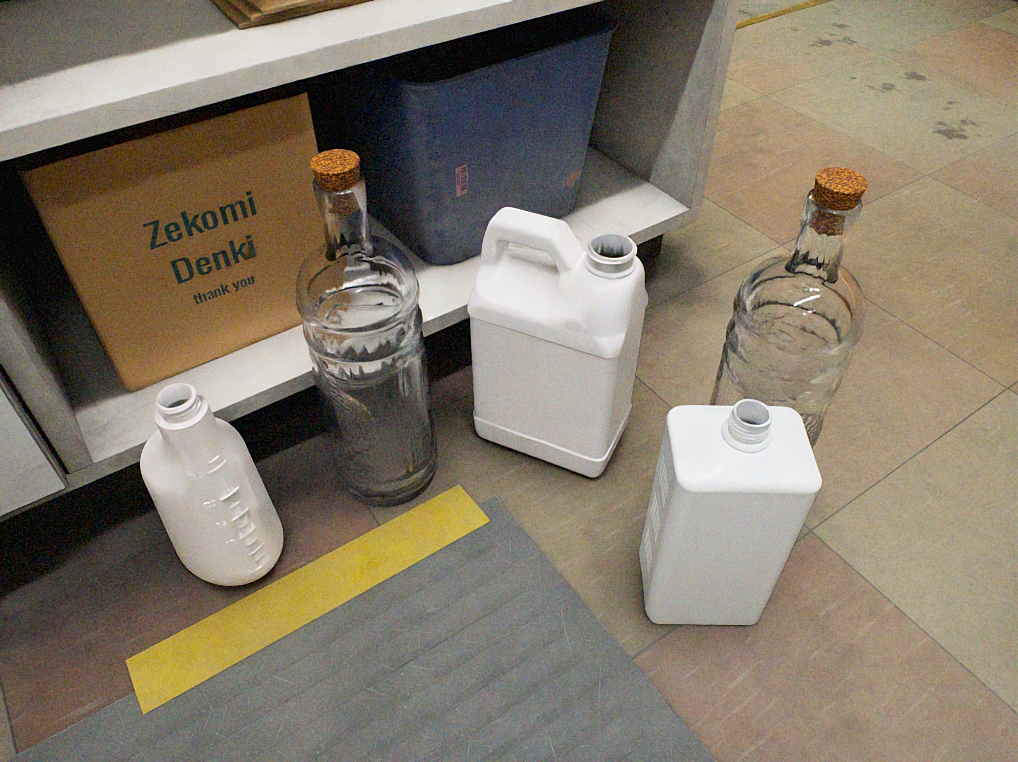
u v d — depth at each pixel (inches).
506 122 27.43
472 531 26.26
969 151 44.94
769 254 37.71
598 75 28.88
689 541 20.67
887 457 28.63
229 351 27.05
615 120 35.32
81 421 24.92
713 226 39.44
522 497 27.45
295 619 23.95
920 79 51.96
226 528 22.78
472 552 25.65
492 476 28.12
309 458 28.76
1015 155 44.62
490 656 23.10
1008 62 54.05
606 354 23.29
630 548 25.93
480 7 22.51
